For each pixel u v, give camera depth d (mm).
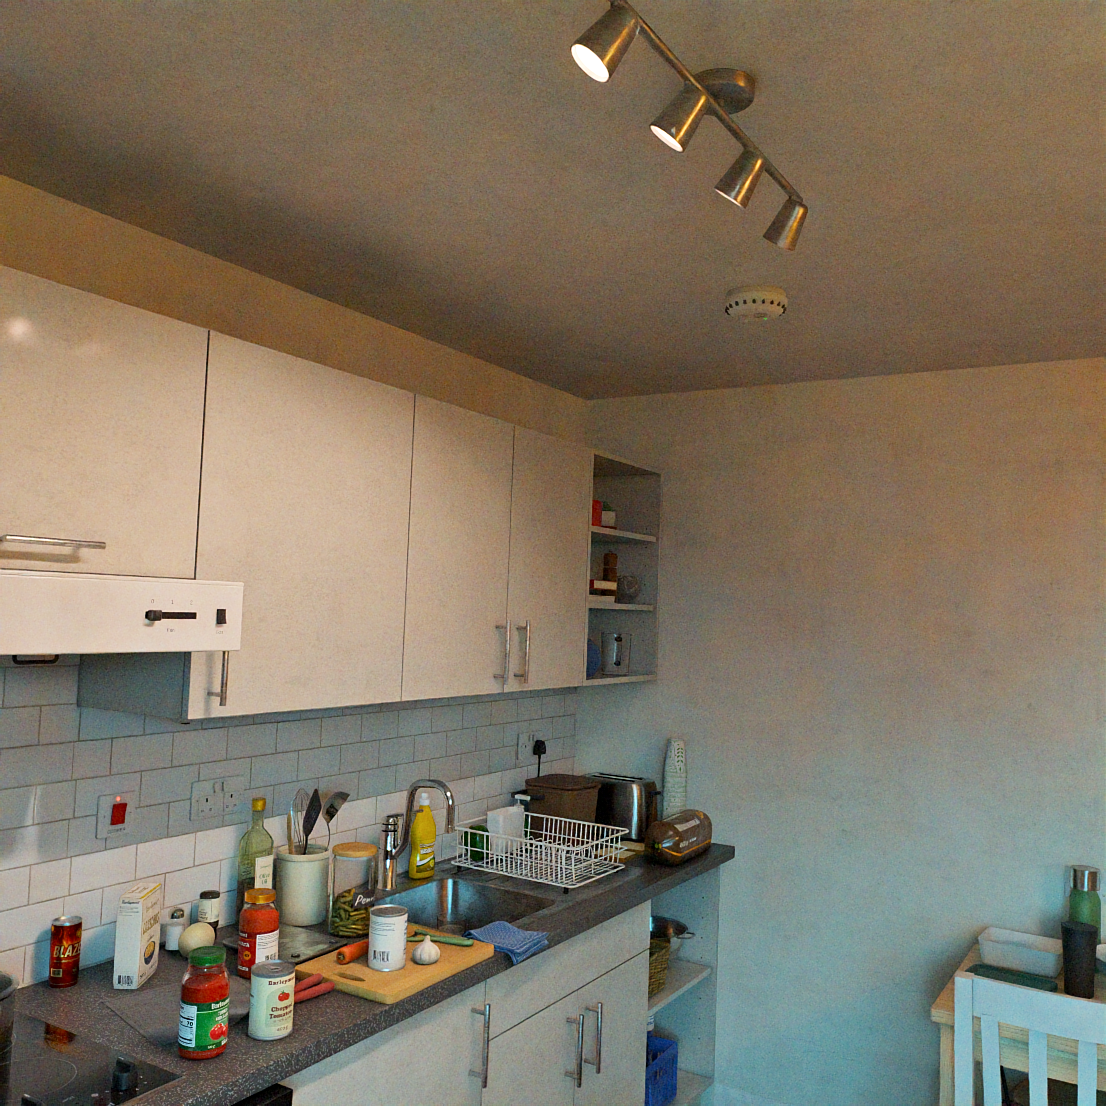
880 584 3202
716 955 3359
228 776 2373
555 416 3613
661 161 1767
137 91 1590
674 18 1342
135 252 2175
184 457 1880
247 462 2005
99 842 2097
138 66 1515
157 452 1831
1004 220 1968
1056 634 2940
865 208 1936
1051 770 2923
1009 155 1696
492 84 1529
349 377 2248
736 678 3423
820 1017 3207
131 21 1397
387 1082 1952
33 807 1978
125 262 2155
